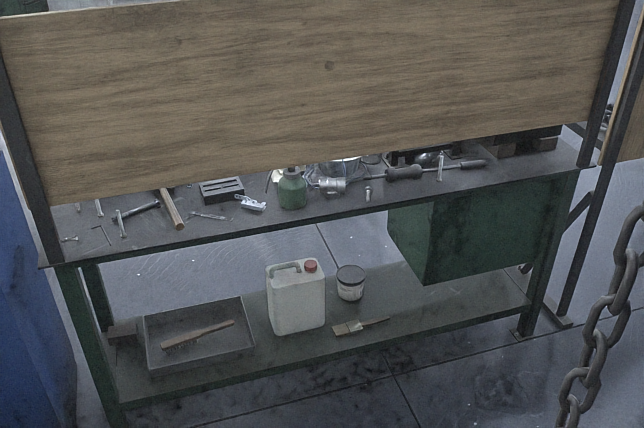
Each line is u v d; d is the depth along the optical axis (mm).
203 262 2779
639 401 2125
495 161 1921
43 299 1914
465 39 1522
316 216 1672
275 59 1398
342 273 2263
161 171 1470
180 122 1413
